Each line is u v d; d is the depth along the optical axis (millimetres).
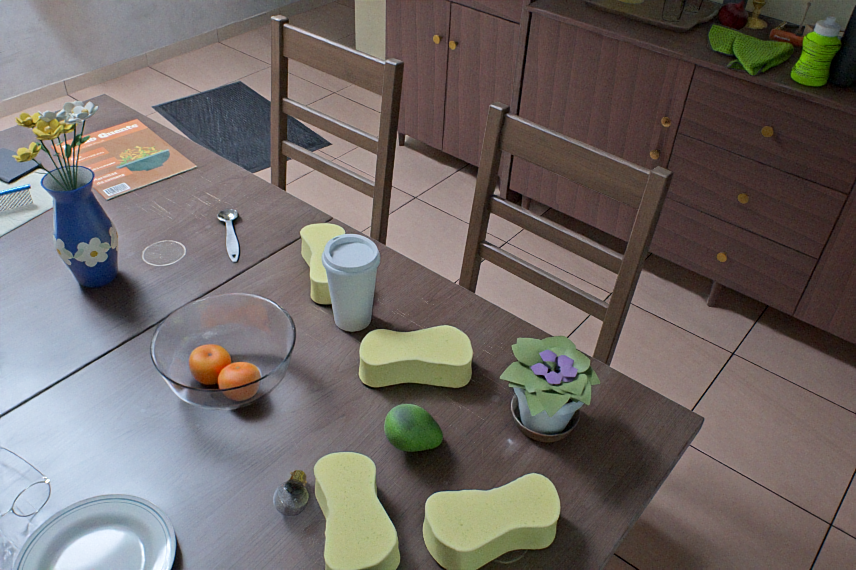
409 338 1213
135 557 958
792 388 2299
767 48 2113
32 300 1319
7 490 1029
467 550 933
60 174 1247
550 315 2501
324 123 1931
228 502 1031
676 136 2305
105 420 1127
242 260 1431
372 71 1768
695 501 1973
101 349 1237
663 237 2492
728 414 2207
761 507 1968
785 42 2146
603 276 2671
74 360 1216
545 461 1108
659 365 2347
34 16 3254
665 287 2640
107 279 1349
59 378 1186
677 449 1136
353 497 984
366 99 3619
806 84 2004
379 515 965
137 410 1144
